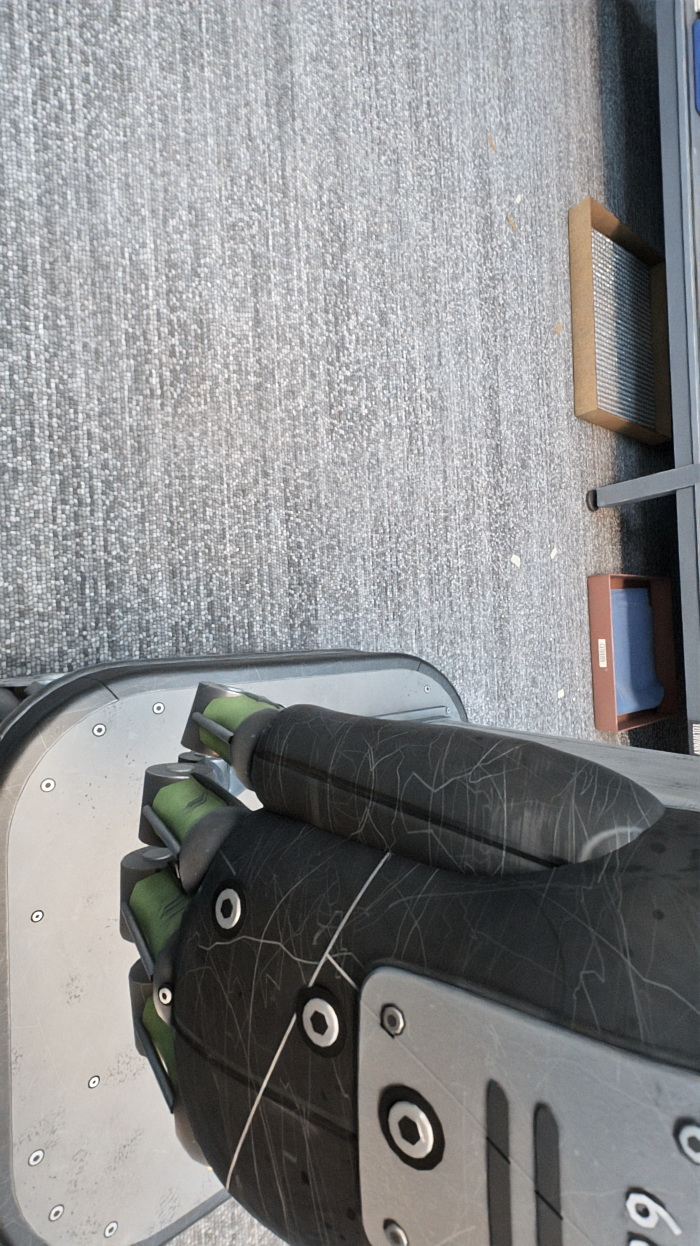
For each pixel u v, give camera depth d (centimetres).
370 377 81.5
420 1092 6.3
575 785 7.1
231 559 67.2
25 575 54.1
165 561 62.3
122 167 61.1
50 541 55.5
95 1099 34.3
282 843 8.4
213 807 10.6
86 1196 33.9
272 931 7.8
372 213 82.8
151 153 63.1
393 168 85.7
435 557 88.4
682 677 140.4
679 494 101.6
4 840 32.0
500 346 100.3
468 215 96.1
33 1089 32.4
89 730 34.8
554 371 110.5
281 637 71.0
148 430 61.7
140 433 61.2
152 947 10.8
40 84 56.5
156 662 45.7
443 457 90.3
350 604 77.8
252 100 71.2
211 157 67.5
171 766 13.3
